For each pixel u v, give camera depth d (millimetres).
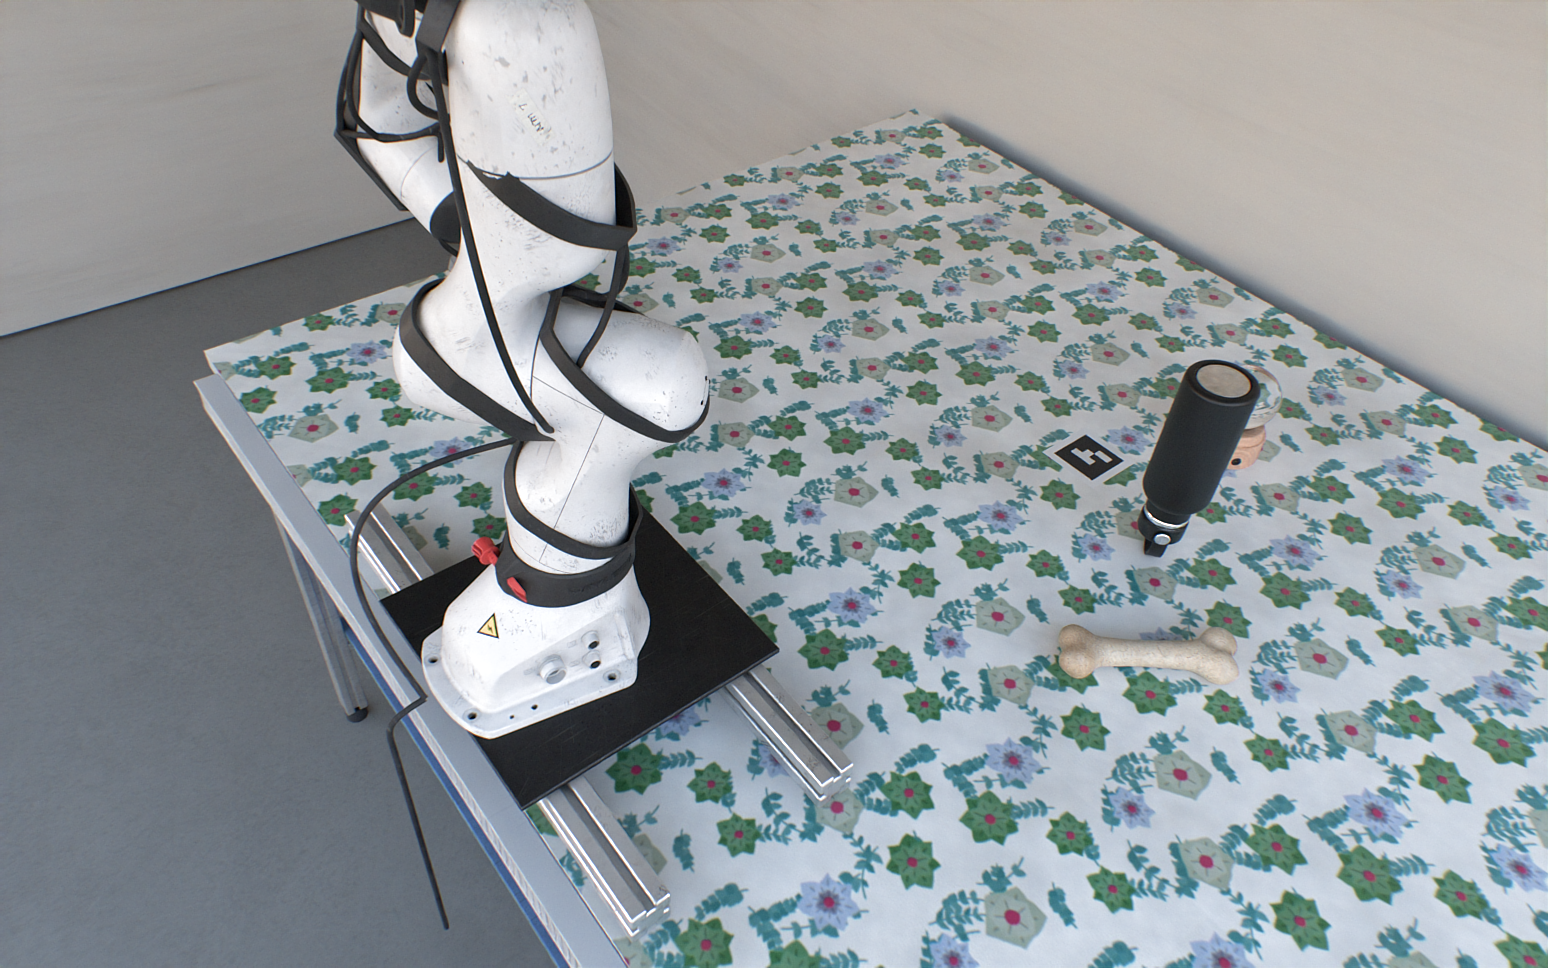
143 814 1933
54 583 2277
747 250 1767
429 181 1103
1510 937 1027
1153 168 1848
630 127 3159
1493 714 1195
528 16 720
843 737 1133
